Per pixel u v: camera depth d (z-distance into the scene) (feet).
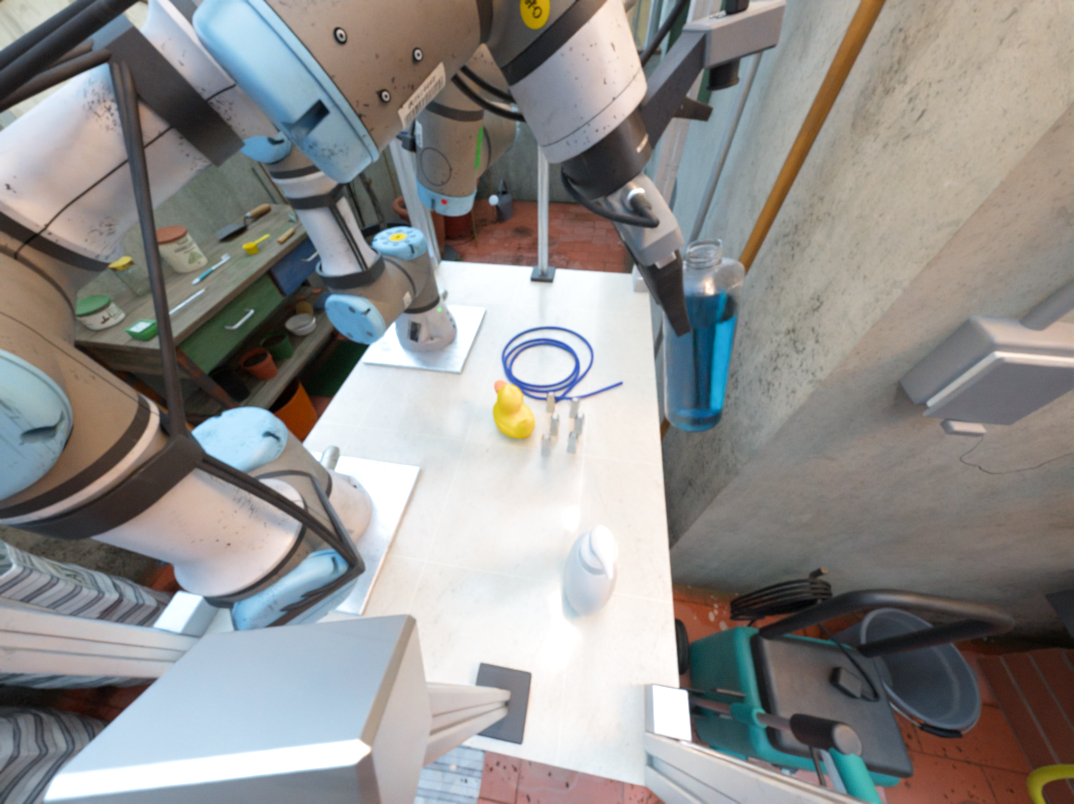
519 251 9.397
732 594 4.154
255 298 4.264
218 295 3.842
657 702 1.157
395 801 0.178
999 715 3.451
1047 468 1.776
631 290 2.863
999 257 1.099
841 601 1.858
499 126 1.294
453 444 1.949
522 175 11.018
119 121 0.555
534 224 10.401
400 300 1.894
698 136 4.200
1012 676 3.422
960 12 1.130
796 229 1.913
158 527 0.649
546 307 2.736
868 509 2.334
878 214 1.372
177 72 0.557
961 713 2.945
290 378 4.909
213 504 0.721
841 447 1.897
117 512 0.574
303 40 0.389
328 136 0.446
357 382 2.260
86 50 0.510
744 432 2.236
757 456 2.081
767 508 2.532
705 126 3.959
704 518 2.809
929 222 1.156
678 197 4.863
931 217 1.152
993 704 3.504
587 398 2.144
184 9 0.535
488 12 0.483
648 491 1.754
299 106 0.413
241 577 0.817
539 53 0.527
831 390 1.606
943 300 1.226
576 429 1.937
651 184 0.636
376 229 7.175
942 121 1.153
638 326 2.571
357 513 1.560
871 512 2.355
